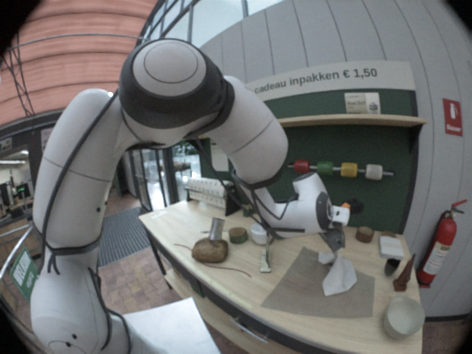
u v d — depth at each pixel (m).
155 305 1.103
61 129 0.086
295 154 0.939
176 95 0.111
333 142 0.774
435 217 0.449
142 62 0.088
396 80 0.441
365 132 0.646
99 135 0.120
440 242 0.350
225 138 0.224
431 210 0.470
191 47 0.109
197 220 1.068
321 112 0.771
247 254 0.689
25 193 0.941
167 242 0.794
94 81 3.078
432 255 0.385
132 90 0.093
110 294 1.076
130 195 5.124
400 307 0.218
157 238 0.832
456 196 0.332
